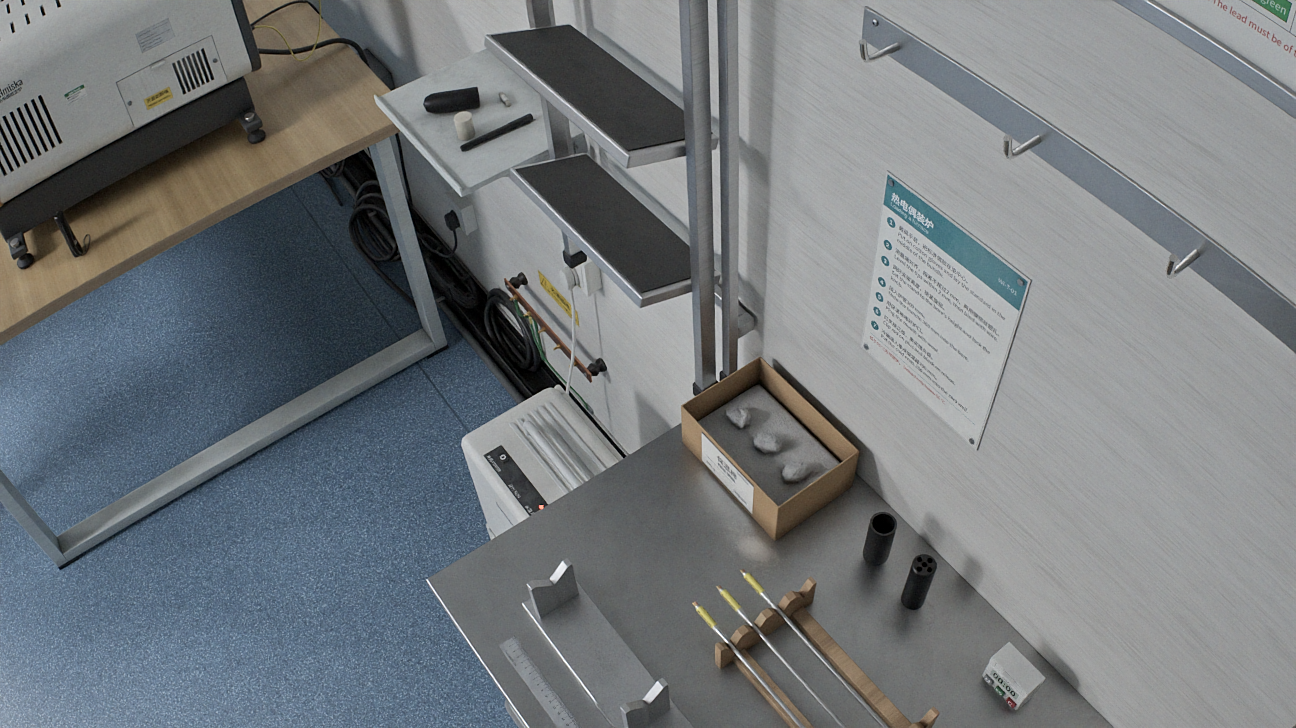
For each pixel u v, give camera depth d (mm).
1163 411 943
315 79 2308
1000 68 918
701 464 1568
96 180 2019
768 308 1530
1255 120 704
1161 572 1047
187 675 2194
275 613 2299
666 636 1390
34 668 2189
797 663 1355
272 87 2301
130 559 2395
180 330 2888
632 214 1601
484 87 1871
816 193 1279
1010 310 1071
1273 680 945
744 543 1478
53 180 1948
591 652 1365
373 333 2844
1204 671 1046
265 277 3009
